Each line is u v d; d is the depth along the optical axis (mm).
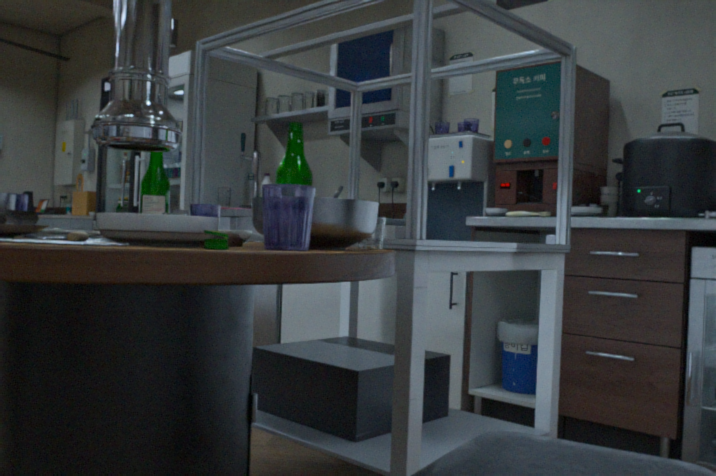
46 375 937
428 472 826
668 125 2419
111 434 935
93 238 966
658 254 2177
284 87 4434
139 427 947
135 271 713
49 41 6964
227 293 1040
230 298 1047
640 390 2206
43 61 6927
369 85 2362
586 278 2348
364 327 3042
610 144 2896
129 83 1090
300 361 1812
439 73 2149
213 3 5042
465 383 2714
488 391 2676
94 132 1096
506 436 988
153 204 1450
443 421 1889
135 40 1090
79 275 698
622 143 2859
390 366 1750
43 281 694
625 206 2412
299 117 4085
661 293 2167
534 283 3068
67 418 931
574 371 2370
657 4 2763
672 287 2143
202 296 998
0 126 6640
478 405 2684
